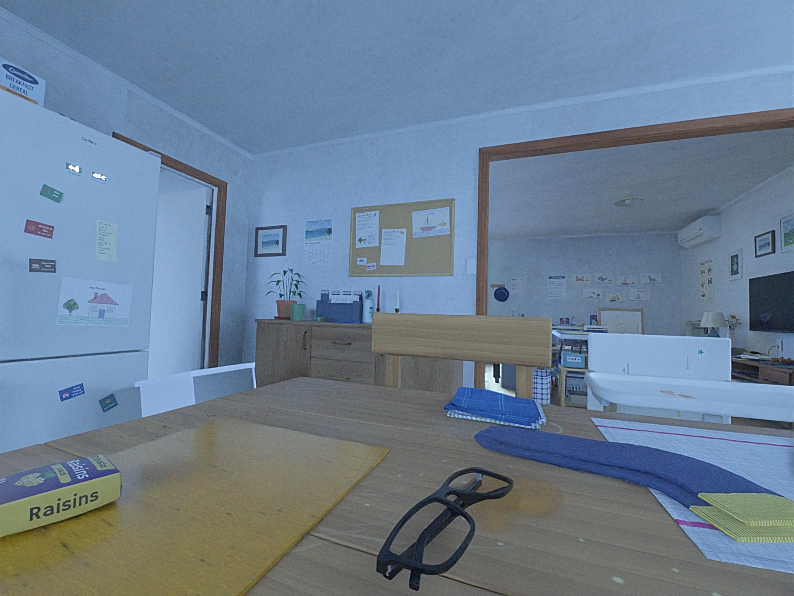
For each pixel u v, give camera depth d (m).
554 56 1.948
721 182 3.584
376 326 0.822
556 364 4.410
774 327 3.182
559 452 0.353
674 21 1.669
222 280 3.077
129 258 1.700
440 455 0.356
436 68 2.086
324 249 3.014
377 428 0.434
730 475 0.304
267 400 0.550
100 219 1.576
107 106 2.183
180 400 1.324
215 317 2.999
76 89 2.022
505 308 6.519
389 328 0.808
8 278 1.284
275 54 2.005
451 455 0.357
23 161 1.316
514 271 6.491
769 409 0.498
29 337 1.345
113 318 1.634
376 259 2.813
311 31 1.830
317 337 2.493
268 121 2.737
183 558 0.190
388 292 2.773
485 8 1.655
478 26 1.764
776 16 1.598
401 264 2.729
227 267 3.127
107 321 1.609
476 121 2.576
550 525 0.239
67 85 1.980
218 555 0.194
